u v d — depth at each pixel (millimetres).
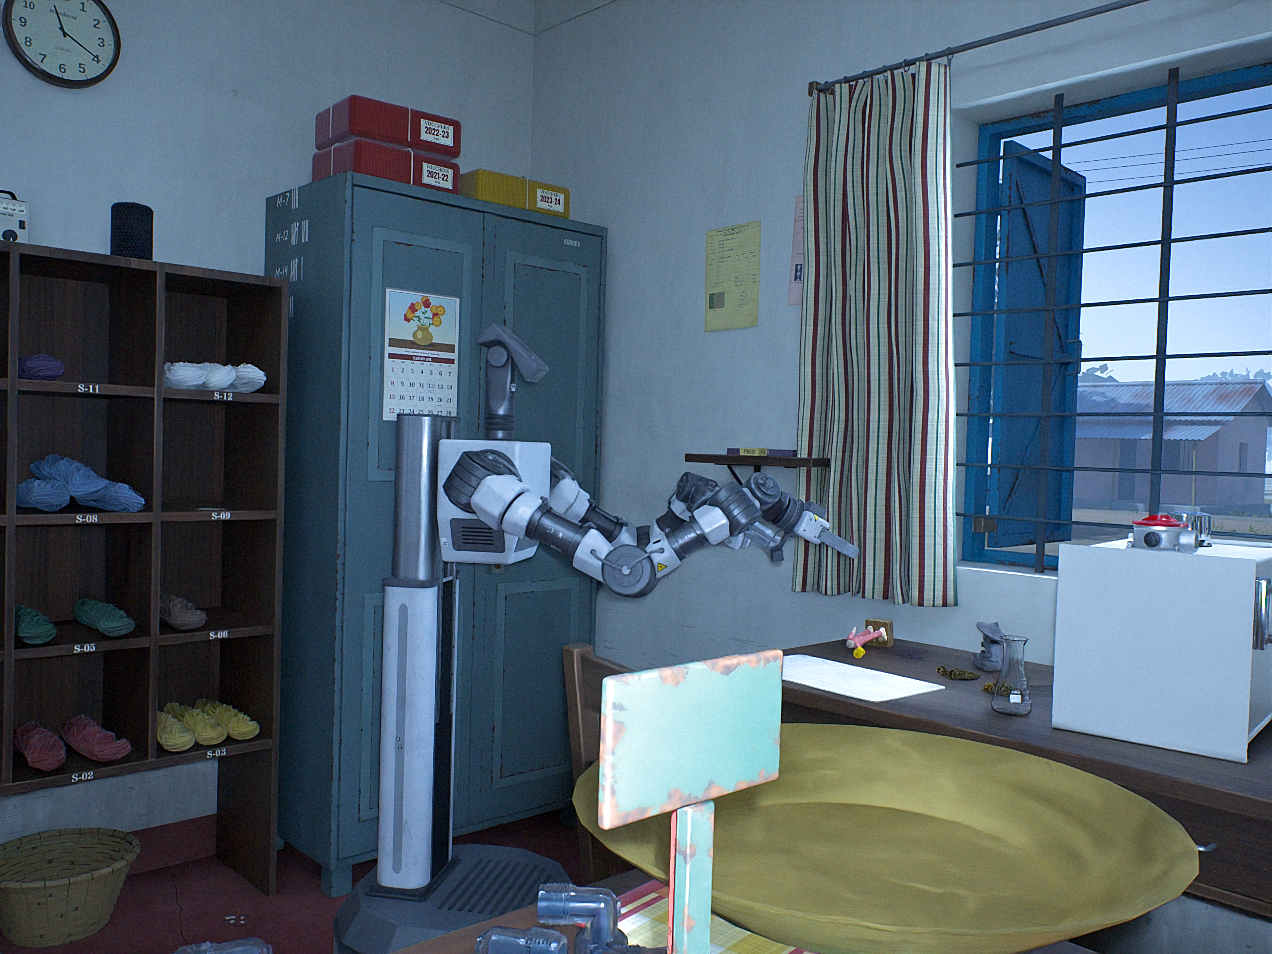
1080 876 454
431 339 2918
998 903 434
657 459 3269
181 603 2701
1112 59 2266
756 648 2979
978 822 523
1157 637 1689
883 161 2539
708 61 3119
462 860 2438
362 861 2845
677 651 3204
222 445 3012
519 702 3180
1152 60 2214
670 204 3232
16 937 2484
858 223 2581
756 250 2980
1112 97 2432
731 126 3053
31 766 2399
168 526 2920
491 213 3054
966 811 532
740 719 347
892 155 2491
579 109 3545
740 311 3018
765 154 2961
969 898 438
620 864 1602
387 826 2235
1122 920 355
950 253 2475
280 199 3004
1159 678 1688
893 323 2499
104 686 2809
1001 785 537
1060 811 504
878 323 2555
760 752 355
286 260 2977
